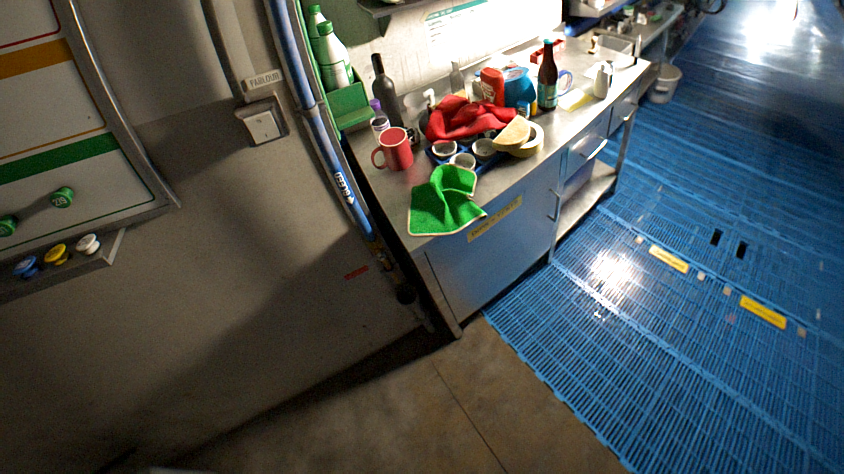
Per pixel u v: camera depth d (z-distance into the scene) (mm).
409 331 796
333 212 548
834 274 583
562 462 348
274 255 457
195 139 355
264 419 387
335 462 327
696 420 367
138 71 288
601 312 823
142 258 269
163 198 303
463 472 339
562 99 996
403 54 995
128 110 276
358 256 605
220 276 372
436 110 874
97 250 194
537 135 788
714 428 331
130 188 264
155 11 302
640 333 703
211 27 348
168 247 306
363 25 885
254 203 429
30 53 166
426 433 440
